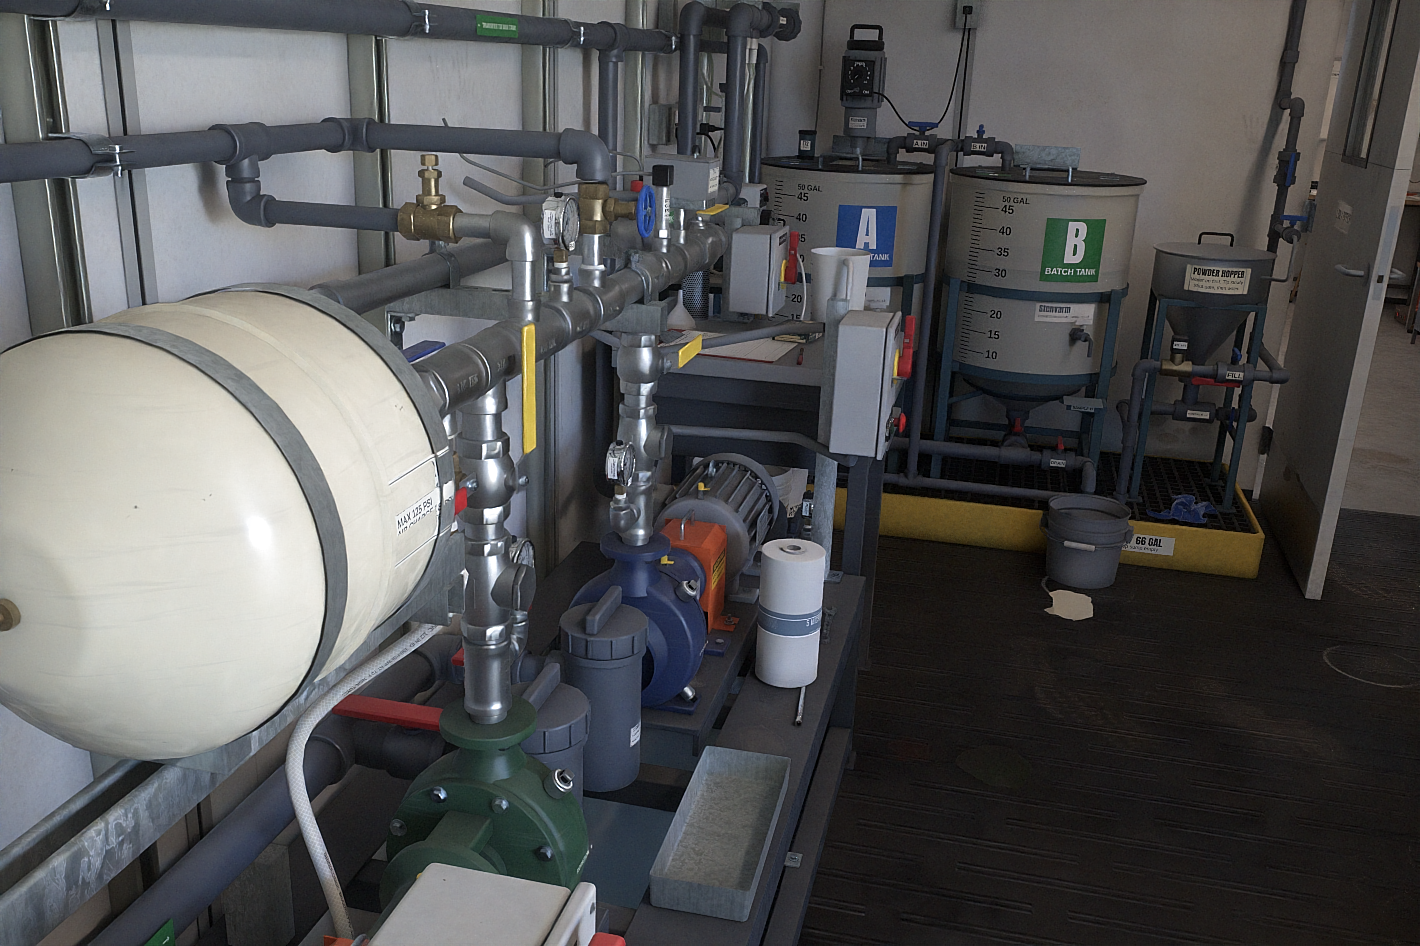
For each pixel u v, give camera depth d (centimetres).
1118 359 471.3
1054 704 315.8
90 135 119.1
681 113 312.6
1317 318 411.9
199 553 70.8
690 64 308.4
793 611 218.0
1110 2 435.3
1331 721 312.8
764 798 189.4
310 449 76.6
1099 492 433.0
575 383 290.1
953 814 267.3
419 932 69.9
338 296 154.9
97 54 129.9
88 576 68.9
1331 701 323.0
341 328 88.3
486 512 133.2
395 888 136.3
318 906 162.0
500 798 140.3
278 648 74.6
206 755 82.4
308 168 170.9
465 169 219.5
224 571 71.5
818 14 459.4
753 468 261.1
